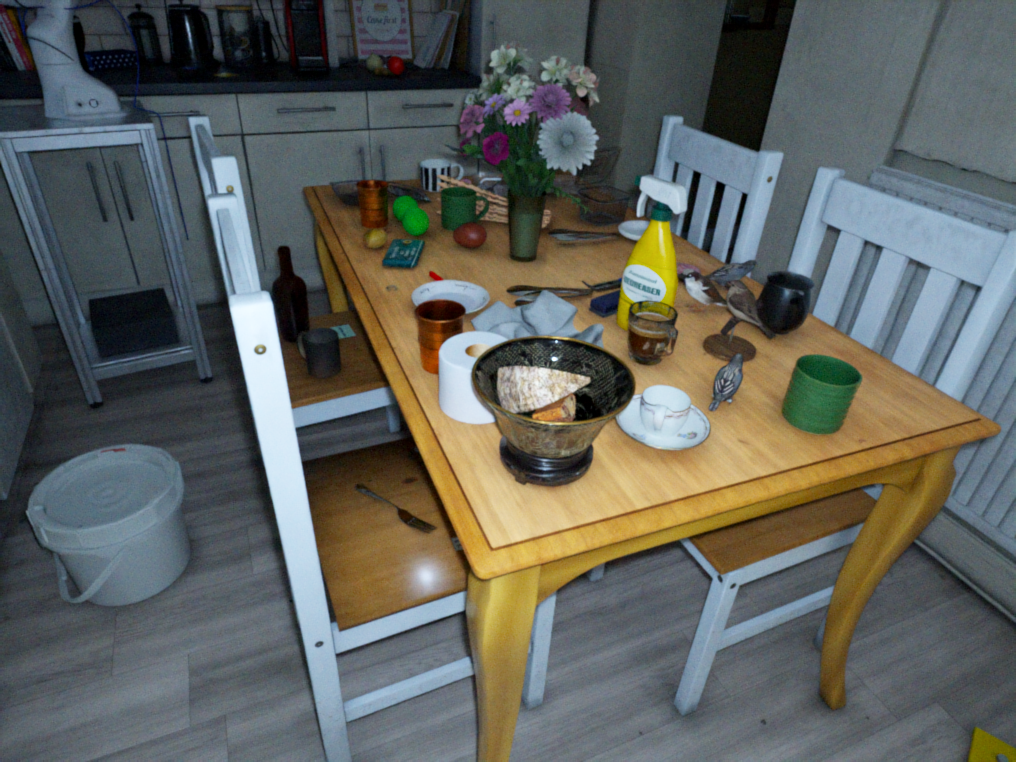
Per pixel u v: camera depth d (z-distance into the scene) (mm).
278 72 2628
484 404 920
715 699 1393
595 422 730
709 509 816
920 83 1587
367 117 2658
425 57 2911
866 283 1714
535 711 1355
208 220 2619
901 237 1166
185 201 2551
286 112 2494
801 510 1240
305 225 2781
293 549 872
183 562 1617
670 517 799
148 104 2342
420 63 2940
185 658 1425
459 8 2806
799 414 944
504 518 779
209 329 2673
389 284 1329
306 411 1507
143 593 1535
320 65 2600
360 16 2901
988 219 1410
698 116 2888
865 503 1264
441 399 952
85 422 2117
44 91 1848
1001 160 1454
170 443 2044
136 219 2515
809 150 1890
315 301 2929
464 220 1589
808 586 1664
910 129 1630
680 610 1585
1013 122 1419
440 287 1293
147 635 1469
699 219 1631
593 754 1285
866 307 1256
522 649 850
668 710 1368
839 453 912
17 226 2374
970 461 1547
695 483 846
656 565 1702
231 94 2427
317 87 2511
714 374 1080
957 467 1575
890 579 1694
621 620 1554
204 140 1320
